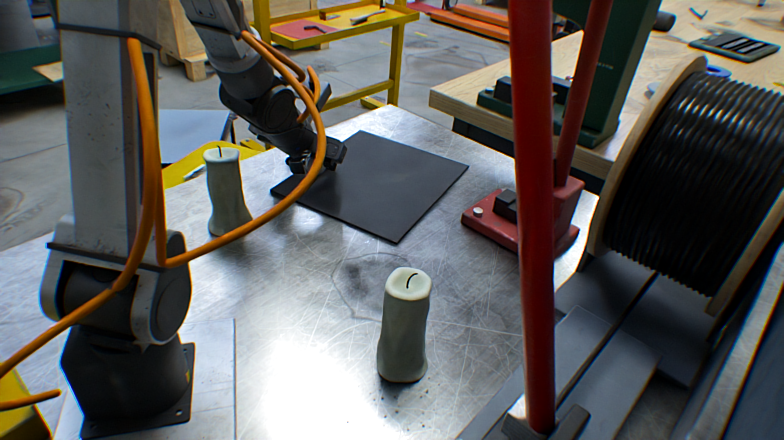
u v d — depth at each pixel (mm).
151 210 309
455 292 620
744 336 454
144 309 369
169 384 444
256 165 832
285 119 621
